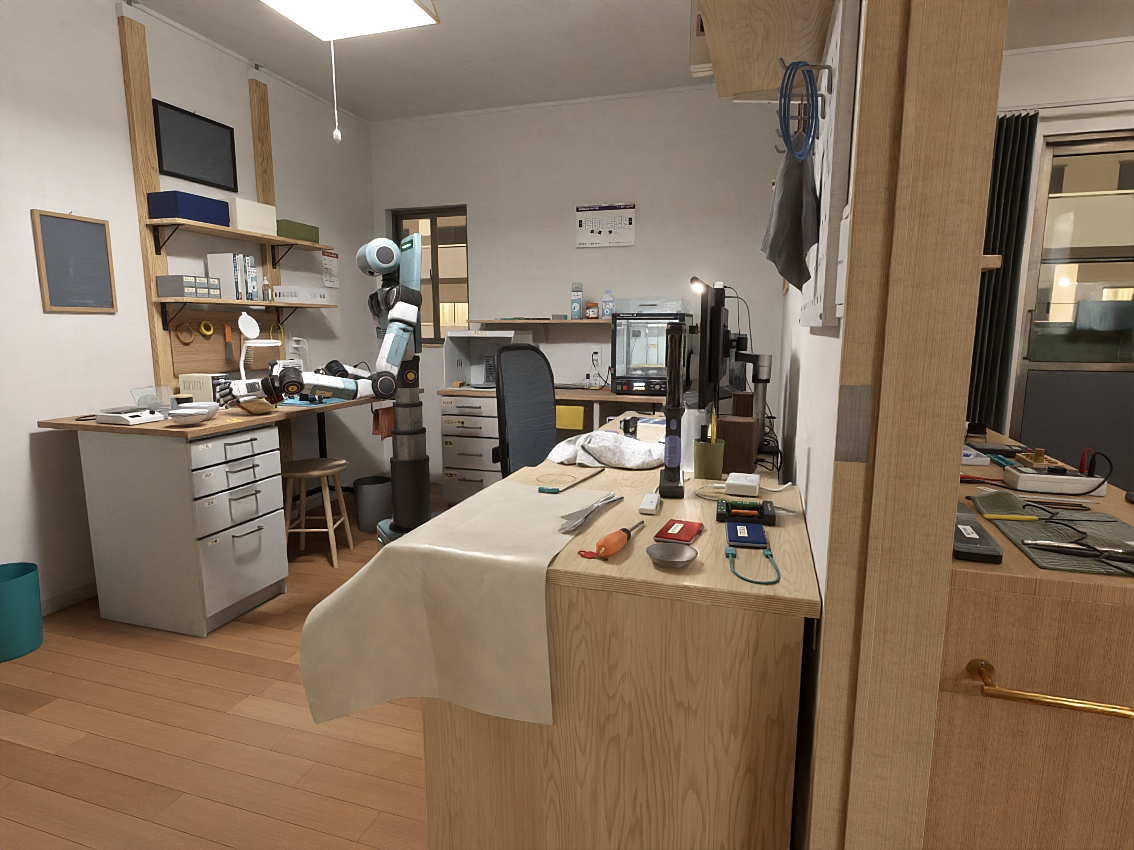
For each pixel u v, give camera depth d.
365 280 4.121
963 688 0.744
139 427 2.114
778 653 0.807
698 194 3.533
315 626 0.967
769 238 0.938
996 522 0.895
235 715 1.748
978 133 0.576
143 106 2.580
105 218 2.494
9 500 2.221
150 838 1.328
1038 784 0.735
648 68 3.223
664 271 3.653
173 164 2.755
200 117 2.859
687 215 3.568
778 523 1.087
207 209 2.697
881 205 0.608
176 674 1.954
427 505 2.672
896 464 0.638
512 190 3.857
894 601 0.659
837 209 0.736
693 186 3.535
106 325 2.518
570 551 0.951
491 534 1.025
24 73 2.202
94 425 2.168
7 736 1.658
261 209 2.985
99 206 2.469
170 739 1.646
